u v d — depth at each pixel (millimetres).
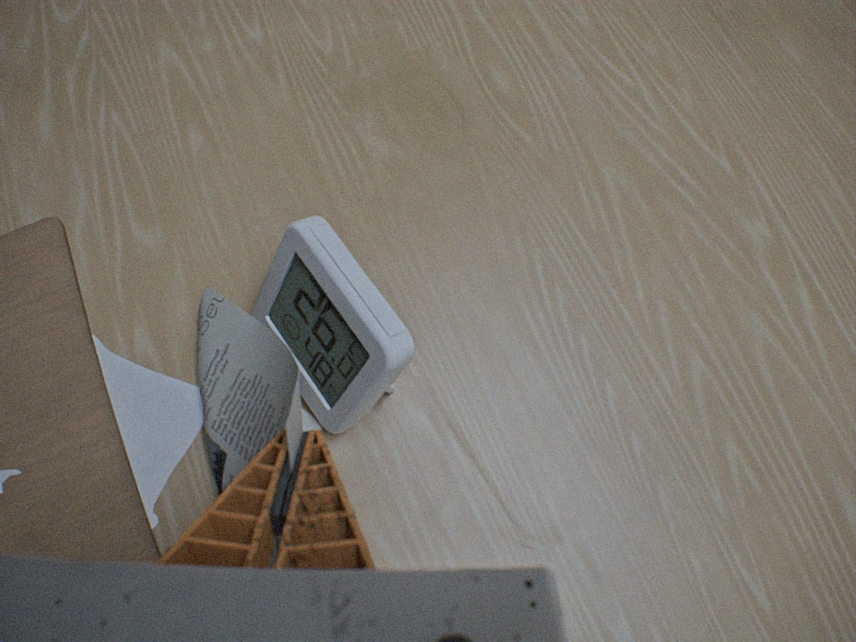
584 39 322
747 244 289
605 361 262
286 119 288
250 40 303
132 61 293
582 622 226
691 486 247
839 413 264
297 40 305
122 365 242
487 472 242
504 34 318
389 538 231
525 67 312
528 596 87
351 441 242
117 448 228
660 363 264
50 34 295
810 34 346
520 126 299
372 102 296
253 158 280
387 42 309
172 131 281
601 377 260
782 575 238
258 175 277
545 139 297
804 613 233
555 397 255
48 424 228
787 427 260
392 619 84
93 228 262
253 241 266
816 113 323
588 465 247
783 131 316
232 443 212
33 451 224
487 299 267
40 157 271
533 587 88
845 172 311
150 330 249
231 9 309
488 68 309
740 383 264
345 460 239
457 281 268
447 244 274
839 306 283
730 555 239
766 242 290
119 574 90
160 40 299
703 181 298
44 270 249
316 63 301
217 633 81
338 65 302
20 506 217
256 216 270
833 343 276
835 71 337
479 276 270
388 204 278
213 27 304
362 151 286
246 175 276
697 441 254
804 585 237
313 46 304
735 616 231
